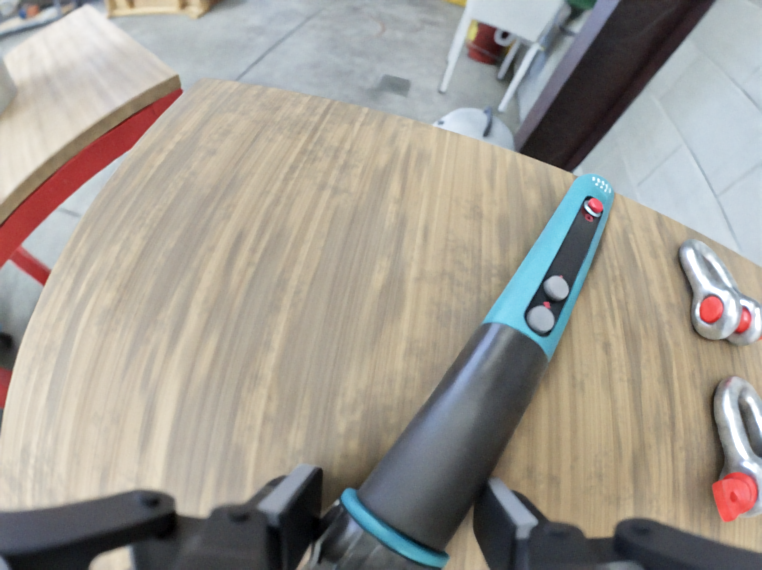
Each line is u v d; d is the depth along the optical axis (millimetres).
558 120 1067
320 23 1876
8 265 498
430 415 89
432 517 67
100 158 162
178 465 72
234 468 80
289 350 107
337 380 108
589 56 835
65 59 146
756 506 101
